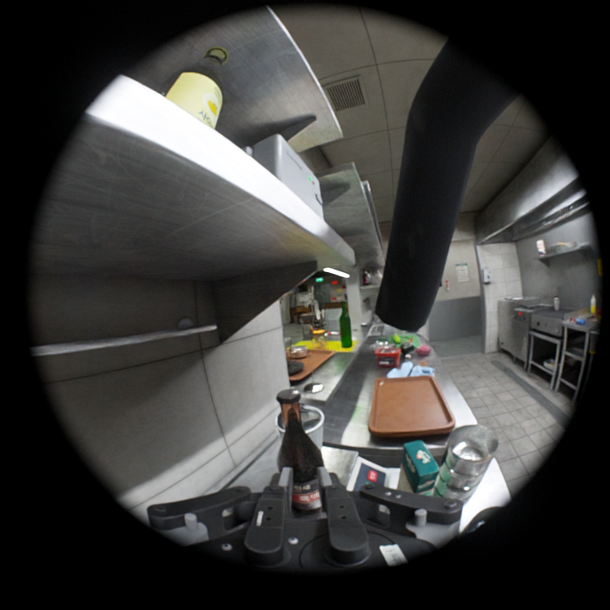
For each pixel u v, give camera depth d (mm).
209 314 351
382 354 1078
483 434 199
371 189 2033
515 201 1192
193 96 66
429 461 196
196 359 303
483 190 1723
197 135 53
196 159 55
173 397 239
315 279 10200
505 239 2161
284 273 296
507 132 682
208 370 324
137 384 187
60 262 76
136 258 138
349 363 852
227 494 52
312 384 632
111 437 114
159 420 200
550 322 970
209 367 327
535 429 542
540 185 720
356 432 516
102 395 129
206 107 78
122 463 107
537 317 1209
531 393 940
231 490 57
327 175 556
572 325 620
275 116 318
